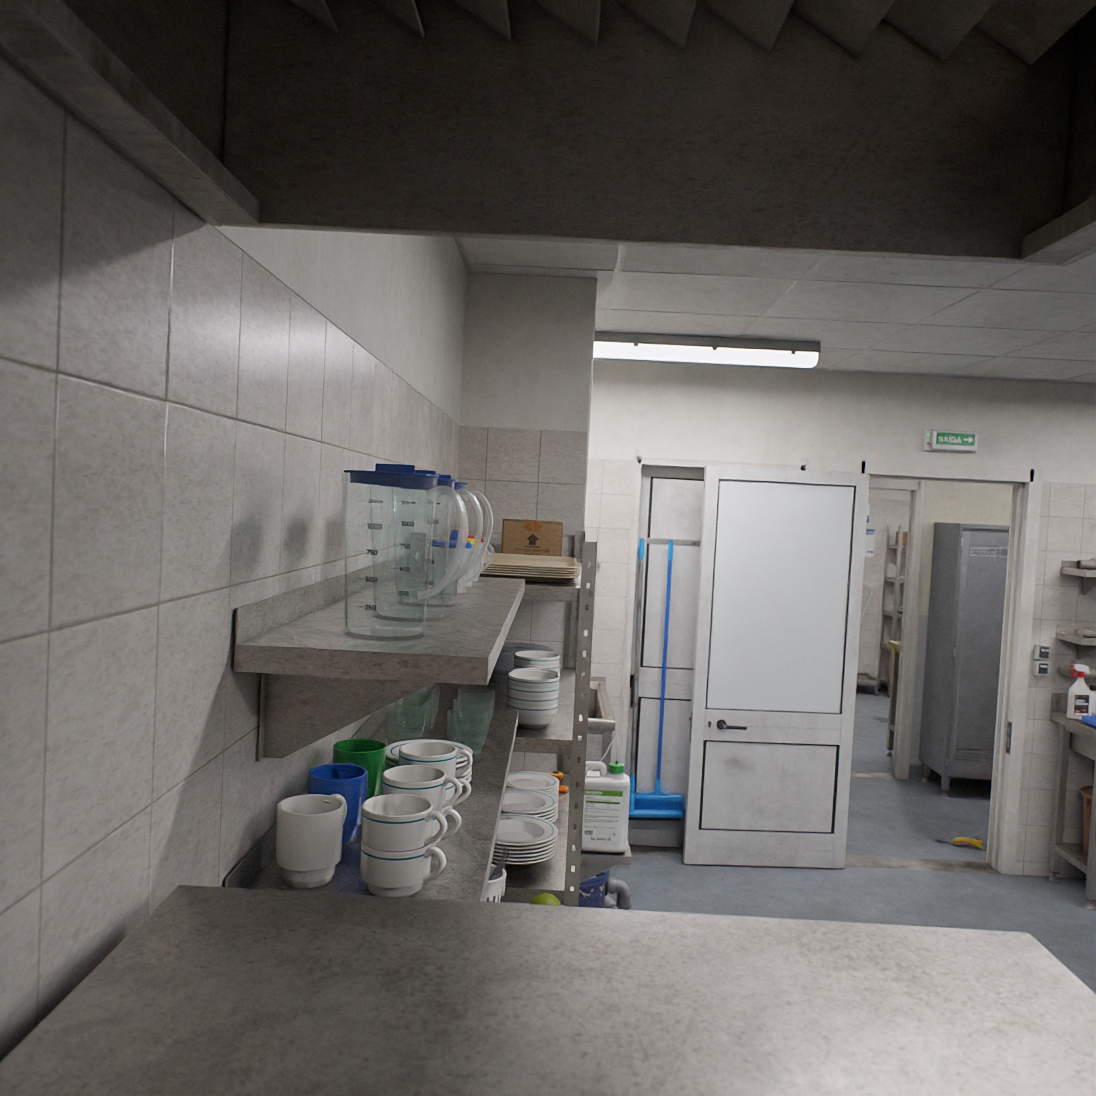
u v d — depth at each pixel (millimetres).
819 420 4909
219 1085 548
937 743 6408
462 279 3038
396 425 1979
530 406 3185
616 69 880
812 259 2807
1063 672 4879
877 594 10201
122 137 682
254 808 1141
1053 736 4956
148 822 837
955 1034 643
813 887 4671
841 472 4919
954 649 6250
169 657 864
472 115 883
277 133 886
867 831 5556
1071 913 4514
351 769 1317
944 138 878
